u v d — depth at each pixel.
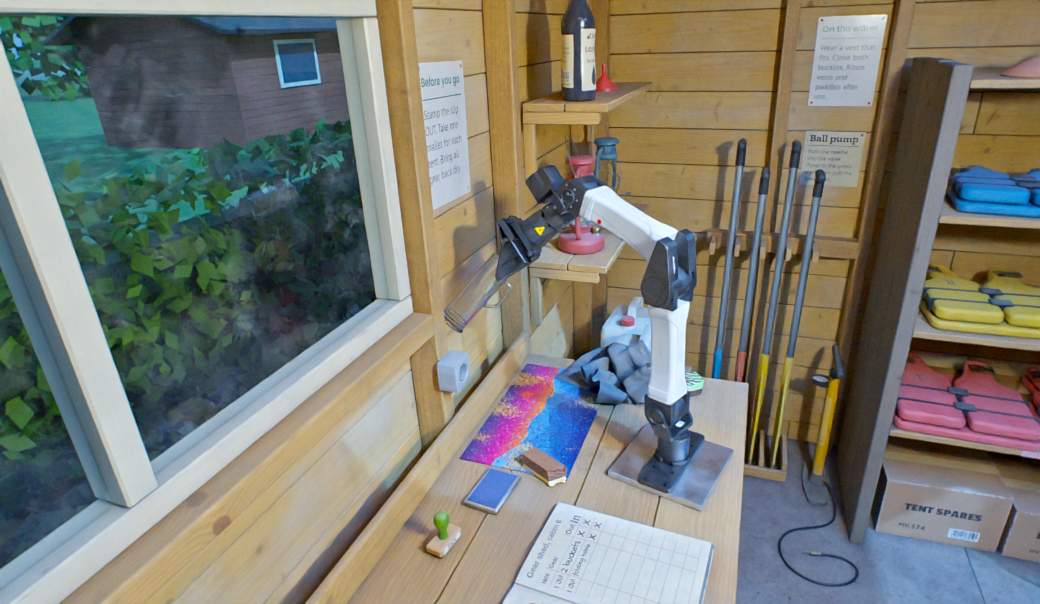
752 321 2.500
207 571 0.808
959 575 2.020
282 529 0.942
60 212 0.560
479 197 1.516
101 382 0.613
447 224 1.369
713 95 2.279
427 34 1.202
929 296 1.892
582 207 1.152
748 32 2.157
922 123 1.771
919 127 1.799
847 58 2.085
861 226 2.219
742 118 2.276
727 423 1.364
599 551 1.024
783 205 2.349
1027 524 2.015
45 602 0.581
